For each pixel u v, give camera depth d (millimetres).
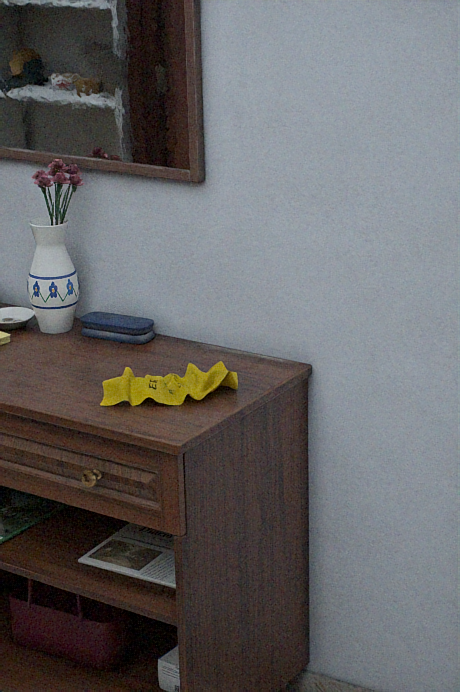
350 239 2849
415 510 2952
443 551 2943
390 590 3045
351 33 2717
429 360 2831
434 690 3059
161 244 3111
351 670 3167
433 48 2635
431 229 2745
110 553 3033
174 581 2915
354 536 3056
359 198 2811
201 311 3104
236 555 2875
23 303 3386
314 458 3054
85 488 2797
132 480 2722
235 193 2967
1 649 3272
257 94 2869
